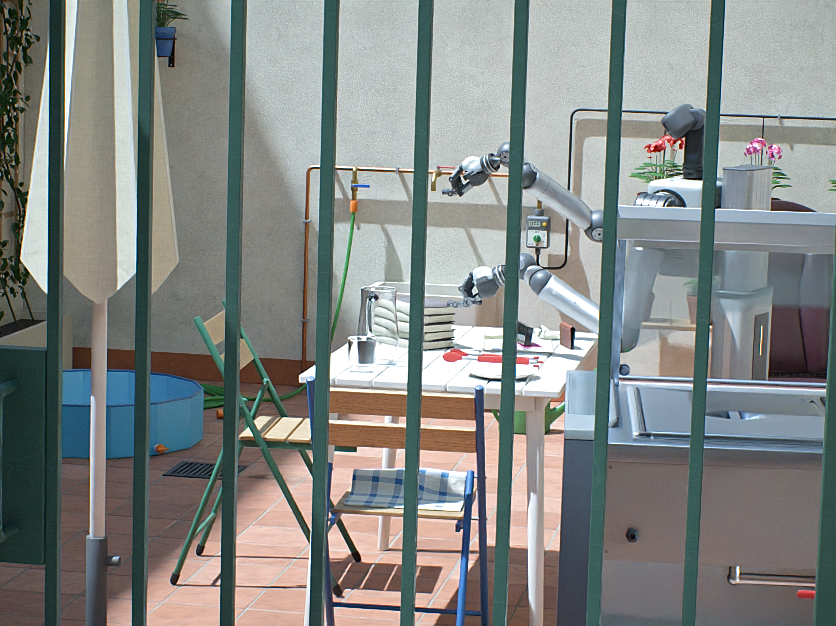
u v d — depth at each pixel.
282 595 6.306
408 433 2.303
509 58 9.518
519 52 2.232
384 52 9.614
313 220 9.767
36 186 5.297
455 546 6.959
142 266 2.333
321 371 2.312
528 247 9.511
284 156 9.754
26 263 5.319
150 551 6.769
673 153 9.443
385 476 5.568
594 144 9.499
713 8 2.191
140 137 2.315
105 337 5.367
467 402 5.231
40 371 2.363
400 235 9.704
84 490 7.600
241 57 2.285
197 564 6.633
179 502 7.462
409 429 2.303
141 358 2.346
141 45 2.302
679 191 6.101
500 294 9.657
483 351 6.276
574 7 9.440
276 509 7.402
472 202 9.627
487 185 9.606
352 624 6.027
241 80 2.288
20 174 9.949
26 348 2.370
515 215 2.254
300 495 7.628
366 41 9.622
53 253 2.349
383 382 5.725
